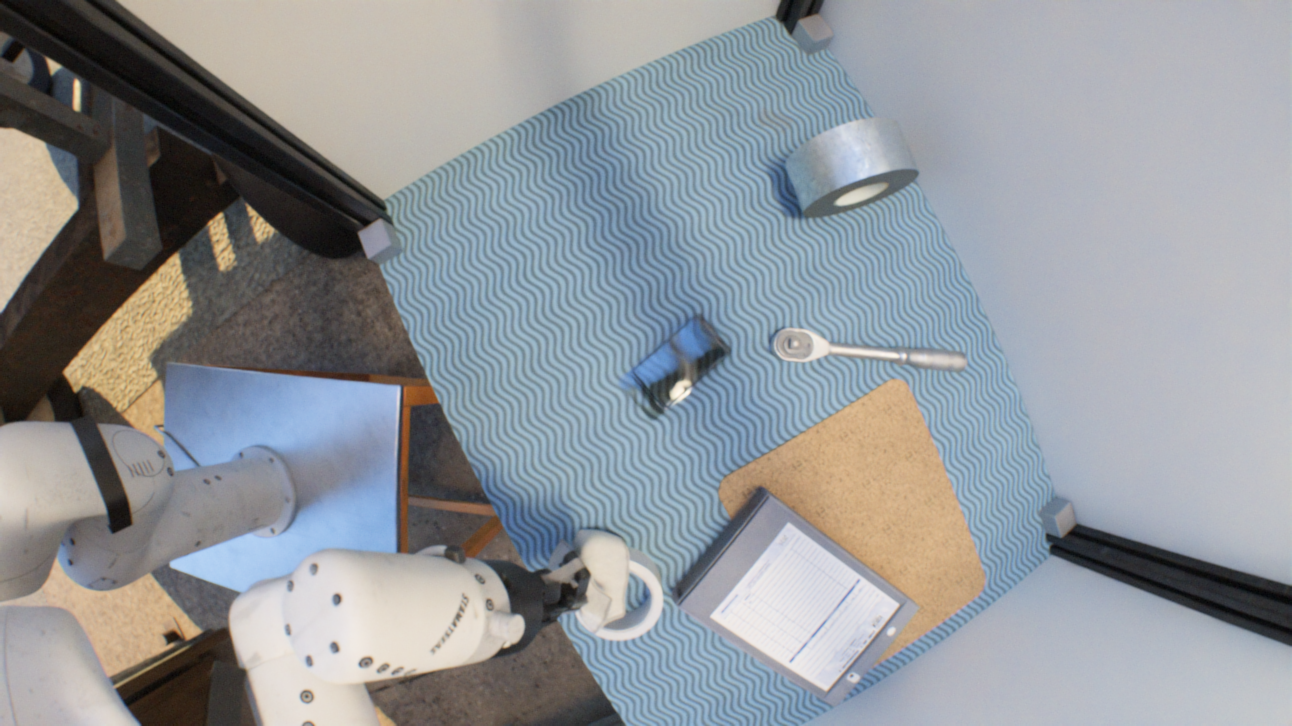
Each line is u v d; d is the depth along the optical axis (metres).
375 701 1.303
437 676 1.309
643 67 0.631
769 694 0.577
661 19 0.547
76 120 0.584
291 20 0.300
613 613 0.543
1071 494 0.550
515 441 0.602
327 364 1.372
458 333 0.611
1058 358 0.497
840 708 0.565
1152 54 0.230
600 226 0.617
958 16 0.396
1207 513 0.318
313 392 0.592
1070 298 0.443
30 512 0.197
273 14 0.284
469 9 0.398
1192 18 0.182
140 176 0.746
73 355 1.044
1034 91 0.364
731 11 0.587
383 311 1.379
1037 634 0.469
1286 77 0.134
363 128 0.473
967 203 0.542
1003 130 0.428
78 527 0.272
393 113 0.479
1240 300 0.238
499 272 0.615
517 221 0.619
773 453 0.594
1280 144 0.160
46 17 0.138
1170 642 0.311
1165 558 0.377
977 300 0.607
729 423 0.601
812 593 0.542
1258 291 0.218
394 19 0.362
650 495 0.597
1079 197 0.375
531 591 0.352
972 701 0.443
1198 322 0.288
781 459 0.594
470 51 0.454
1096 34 0.268
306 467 0.586
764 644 0.539
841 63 0.624
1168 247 0.296
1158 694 0.274
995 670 0.464
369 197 0.573
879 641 0.533
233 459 0.577
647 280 0.613
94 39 0.171
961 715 0.434
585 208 0.619
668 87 0.629
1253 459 0.253
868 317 0.607
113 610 1.320
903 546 0.584
